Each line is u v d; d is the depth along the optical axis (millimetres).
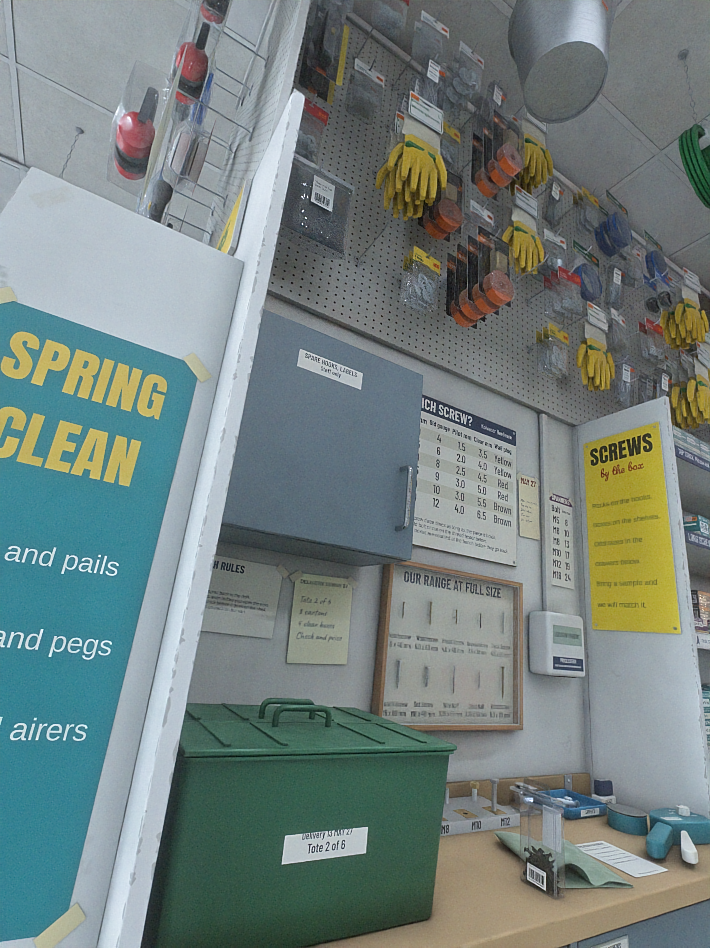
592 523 1582
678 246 2448
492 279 1260
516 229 1564
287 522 880
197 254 691
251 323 607
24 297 564
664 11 1561
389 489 1013
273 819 585
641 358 2100
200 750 555
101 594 535
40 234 588
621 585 1447
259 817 578
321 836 610
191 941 521
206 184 2390
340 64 1267
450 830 973
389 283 1421
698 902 887
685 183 2118
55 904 456
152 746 469
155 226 668
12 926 437
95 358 588
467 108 1839
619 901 772
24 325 556
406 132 1244
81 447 558
